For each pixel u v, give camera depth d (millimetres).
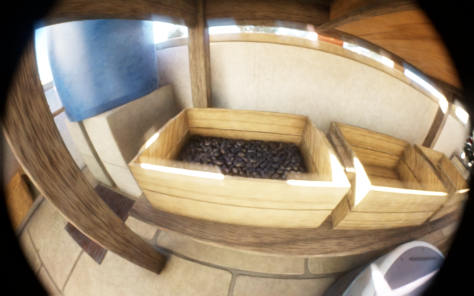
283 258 395
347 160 275
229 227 304
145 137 514
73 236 335
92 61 251
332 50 459
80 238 342
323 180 291
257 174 360
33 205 320
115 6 128
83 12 80
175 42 563
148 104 499
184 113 453
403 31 102
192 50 478
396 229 231
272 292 306
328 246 249
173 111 681
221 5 373
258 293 307
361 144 417
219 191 241
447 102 230
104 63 281
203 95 586
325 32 360
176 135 417
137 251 254
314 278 324
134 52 347
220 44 549
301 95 615
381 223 235
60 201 102
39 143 74
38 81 56
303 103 635
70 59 202
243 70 605
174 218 314
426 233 170
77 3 60
